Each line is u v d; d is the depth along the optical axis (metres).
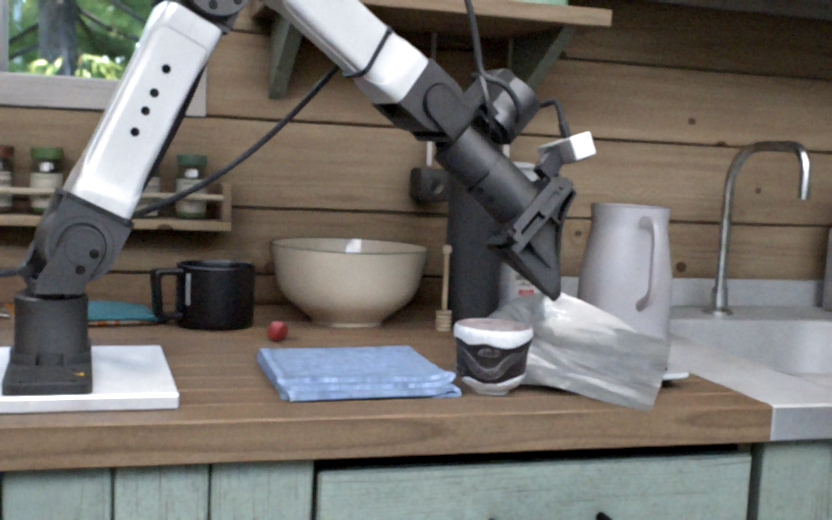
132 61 0.897
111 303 1.312
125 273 1.379
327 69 1.420
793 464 0.998
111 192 0.877
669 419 0.928
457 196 1.289
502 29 1.367
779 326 1.519
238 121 1.394
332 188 1.443
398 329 1.273
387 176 1.464
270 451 0.825
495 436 0.881
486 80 1.044
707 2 1.562
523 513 0.920
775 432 0.963
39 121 1.322
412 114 0.999
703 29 1.579
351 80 1.432
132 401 0.824
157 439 0.798
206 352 1.073
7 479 0.788
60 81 1.319
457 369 0.950
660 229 1.262
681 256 1.617
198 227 1.325
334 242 1.401
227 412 0.836
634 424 0.919
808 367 1.539
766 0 1.591
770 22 1.611
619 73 1.548
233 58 1.382
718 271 1.550
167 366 0.936
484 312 1.298
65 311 0.871
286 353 1.009
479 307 1.295
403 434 0.856
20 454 0.770
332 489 0.865
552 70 1.516
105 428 0.785
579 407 0.913
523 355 0.933
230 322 1.198
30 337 0.867
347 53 0.972
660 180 1.590
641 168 1.578
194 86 0.968
